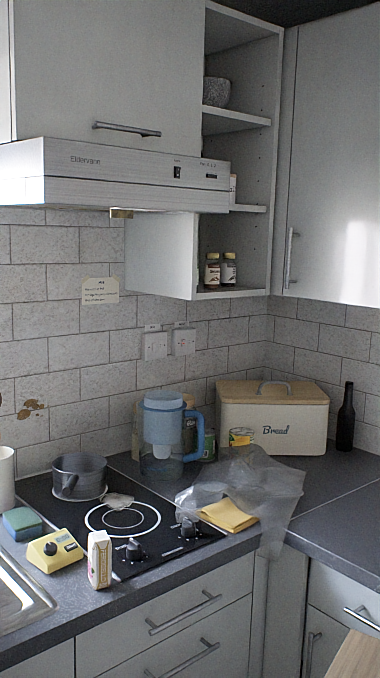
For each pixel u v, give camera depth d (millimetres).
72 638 1107
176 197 1269
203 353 2002
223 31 1564
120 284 1735
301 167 1596
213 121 1579
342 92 1477
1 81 1150
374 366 1857
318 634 1384
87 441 1750
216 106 1577
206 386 2038
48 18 1133
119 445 1831
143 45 1280
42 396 1626
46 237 1556
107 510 1444
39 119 1155
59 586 1144
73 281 1631
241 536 1351
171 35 1323
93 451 1770
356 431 1933
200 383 2017
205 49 1724
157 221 1590
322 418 1818
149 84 1307
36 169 1081
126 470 1700
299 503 1524
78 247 1623
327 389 2005
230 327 2068
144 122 1314
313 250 1595
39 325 1585
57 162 1077
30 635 1005
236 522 1389
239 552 1329
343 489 1615
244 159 1710
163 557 1245
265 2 1768
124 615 1184
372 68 1409
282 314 2122
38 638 1008
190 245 1498
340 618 1343
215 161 1325
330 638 1371
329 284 1567
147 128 1322
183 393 1890
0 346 1522
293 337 2094
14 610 1075
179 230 1525
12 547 1277
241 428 1785
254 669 1513
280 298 2121
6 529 1346
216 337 2030
